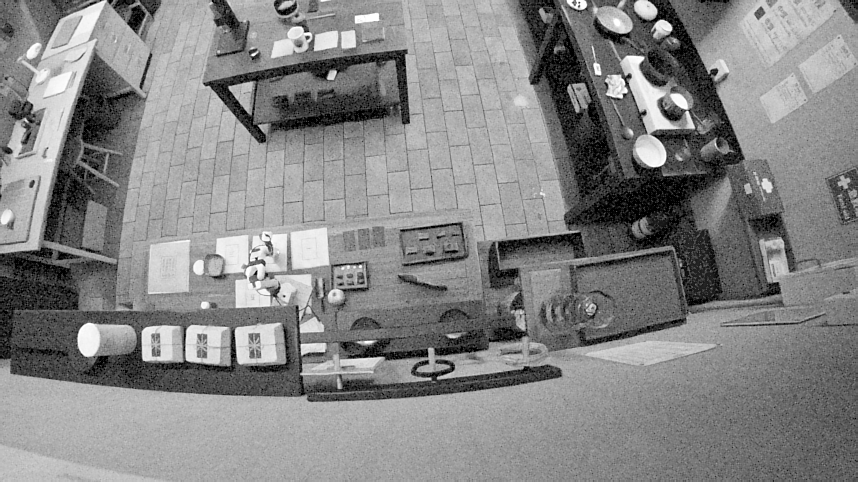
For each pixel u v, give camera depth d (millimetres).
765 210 1134
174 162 2545
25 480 159
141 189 2496
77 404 482
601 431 316
